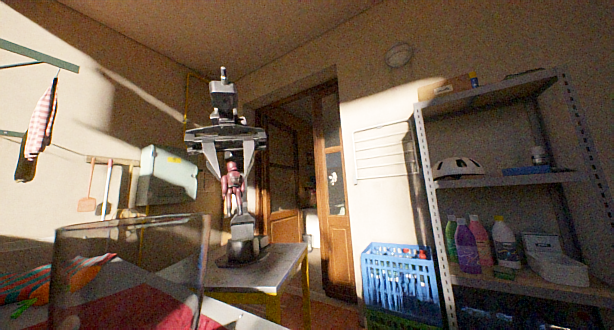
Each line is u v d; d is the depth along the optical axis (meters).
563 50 1.062
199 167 2.313
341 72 1.798
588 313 0.909
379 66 1.609
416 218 1.332
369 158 1.558
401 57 1.454
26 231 1.264
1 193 1.207
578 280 0.786
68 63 0.688
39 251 1.001
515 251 0.986
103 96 1.673
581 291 0.750
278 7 1.681
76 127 1.514
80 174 1.498
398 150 1.449
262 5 1.655
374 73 1.625
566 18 1.071
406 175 1.399
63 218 1.399
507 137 1.138
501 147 1.147
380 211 1.463
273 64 2.314
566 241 0.970
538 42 1.119
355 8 1.732
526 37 1.149
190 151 0.355
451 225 1.130
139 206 1.779
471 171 0.998
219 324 0.277
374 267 1.139
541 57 1.104
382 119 1.541
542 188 1.039
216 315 0.301
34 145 0.716
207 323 0.281
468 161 1.025
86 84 1.594
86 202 1.479
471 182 0.954
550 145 1.016
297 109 3.721
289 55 2.189
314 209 3.570
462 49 1.313
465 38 1.312
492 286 0.870
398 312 1.046
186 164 1.963
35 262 0.989
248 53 2.198
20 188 1.267
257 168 2.540
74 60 1.555
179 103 2.216
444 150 1.295
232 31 1.895
